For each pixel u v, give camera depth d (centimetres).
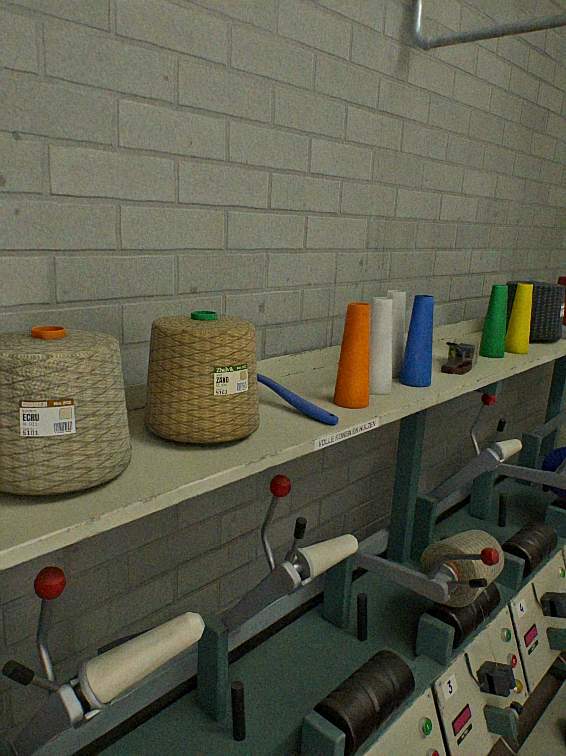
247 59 103.2
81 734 95.7
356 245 137.0
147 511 64.6
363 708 96.1
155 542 110.6
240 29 100.8
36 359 58.7
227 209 106.8
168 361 76.3
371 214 138.7
